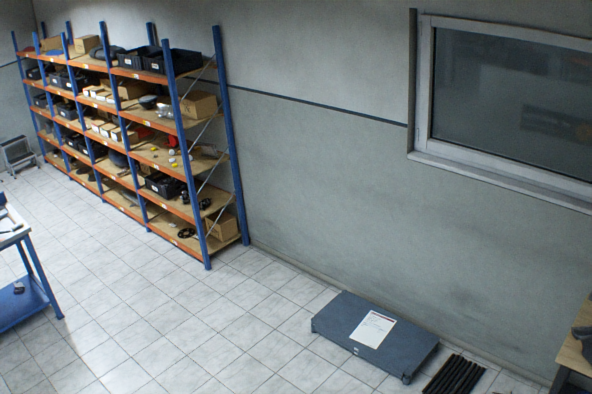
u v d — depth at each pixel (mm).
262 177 3973
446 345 3280
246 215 4380
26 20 6048
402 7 2477
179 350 3407
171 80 3354
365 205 3312
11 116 6355
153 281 4120
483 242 2771
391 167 3016
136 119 3961
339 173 3352
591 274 2351
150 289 4027
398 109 2793
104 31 4744
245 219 4373
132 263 4365
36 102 6019
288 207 3907
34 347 3441
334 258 3784
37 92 6557
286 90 3355
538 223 2468
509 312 2839
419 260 3183
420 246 3126
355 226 3468
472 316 3062
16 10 5876
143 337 3532
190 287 4026
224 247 4504
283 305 3772
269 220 4166
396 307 3534
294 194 3784
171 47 4083
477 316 3032
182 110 3879
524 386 2887
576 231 2325
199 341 3479
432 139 2817
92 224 5015
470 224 2784
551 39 2064
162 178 4656
